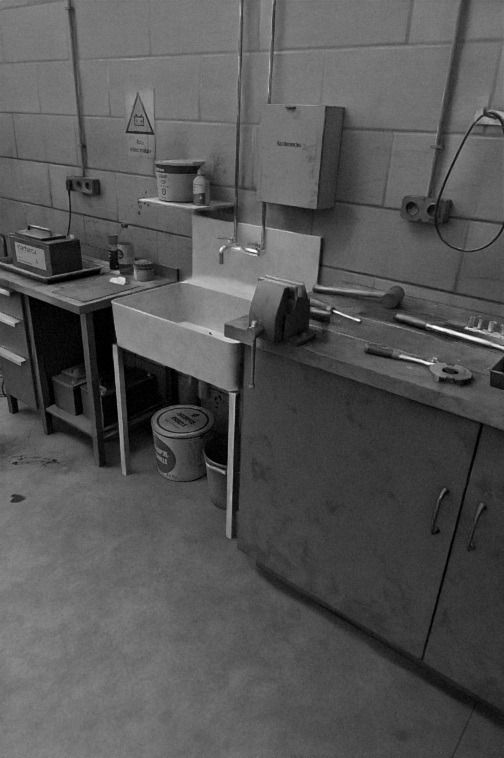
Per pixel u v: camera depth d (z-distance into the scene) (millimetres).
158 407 2981
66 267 2678
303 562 1840
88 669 1729
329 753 1526
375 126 1881
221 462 2582
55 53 2783
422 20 1688
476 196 1749
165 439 2525
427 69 1722
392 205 1930
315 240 2153
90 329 2414
